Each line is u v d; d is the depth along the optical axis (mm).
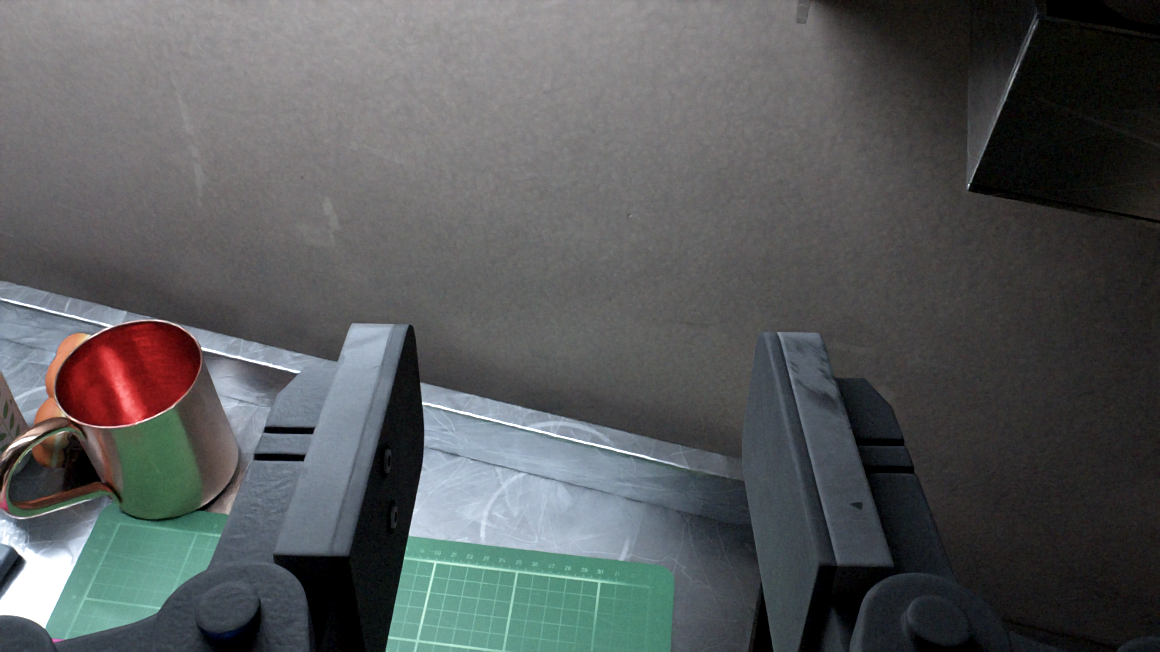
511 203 517
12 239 673
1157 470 535
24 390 676
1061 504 579
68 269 682
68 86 543
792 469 97
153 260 646
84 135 570
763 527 111
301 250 595
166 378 634
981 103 293
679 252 511
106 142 570
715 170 465
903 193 445
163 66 512
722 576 598
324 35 468
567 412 646
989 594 671
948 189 437
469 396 620
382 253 577
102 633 83
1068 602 653
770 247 491
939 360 518
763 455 112
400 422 109
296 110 509
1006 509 596
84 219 633
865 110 419
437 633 567
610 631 570
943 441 565
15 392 674
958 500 603
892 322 506
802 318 522
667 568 600
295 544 86
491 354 621
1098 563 612
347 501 90
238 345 642
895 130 422
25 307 661
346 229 569
